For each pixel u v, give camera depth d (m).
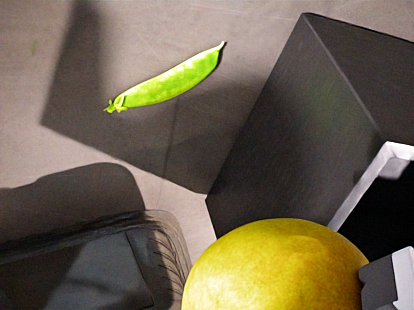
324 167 0.376
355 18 0.442
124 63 0.424
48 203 0.498
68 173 0.481
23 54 0.401
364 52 0.409
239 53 0.441
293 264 0.155
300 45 0.417
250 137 0.467
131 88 0.436
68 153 0.467
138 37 0.413
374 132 0.336
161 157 0.492
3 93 0.417
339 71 0.373
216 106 0.469
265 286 0.152
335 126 0.370
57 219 0.513
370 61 0.401
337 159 0.364
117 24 0.402
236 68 0.449
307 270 0.154
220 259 0.165
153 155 0.488
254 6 0.417
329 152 0.373
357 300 0.154
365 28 0.450
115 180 0.497
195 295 0.165
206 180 0.521
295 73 0.419
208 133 0.486
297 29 0.423
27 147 0.454
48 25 0.391
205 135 0.487
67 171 0.479
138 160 0.488
